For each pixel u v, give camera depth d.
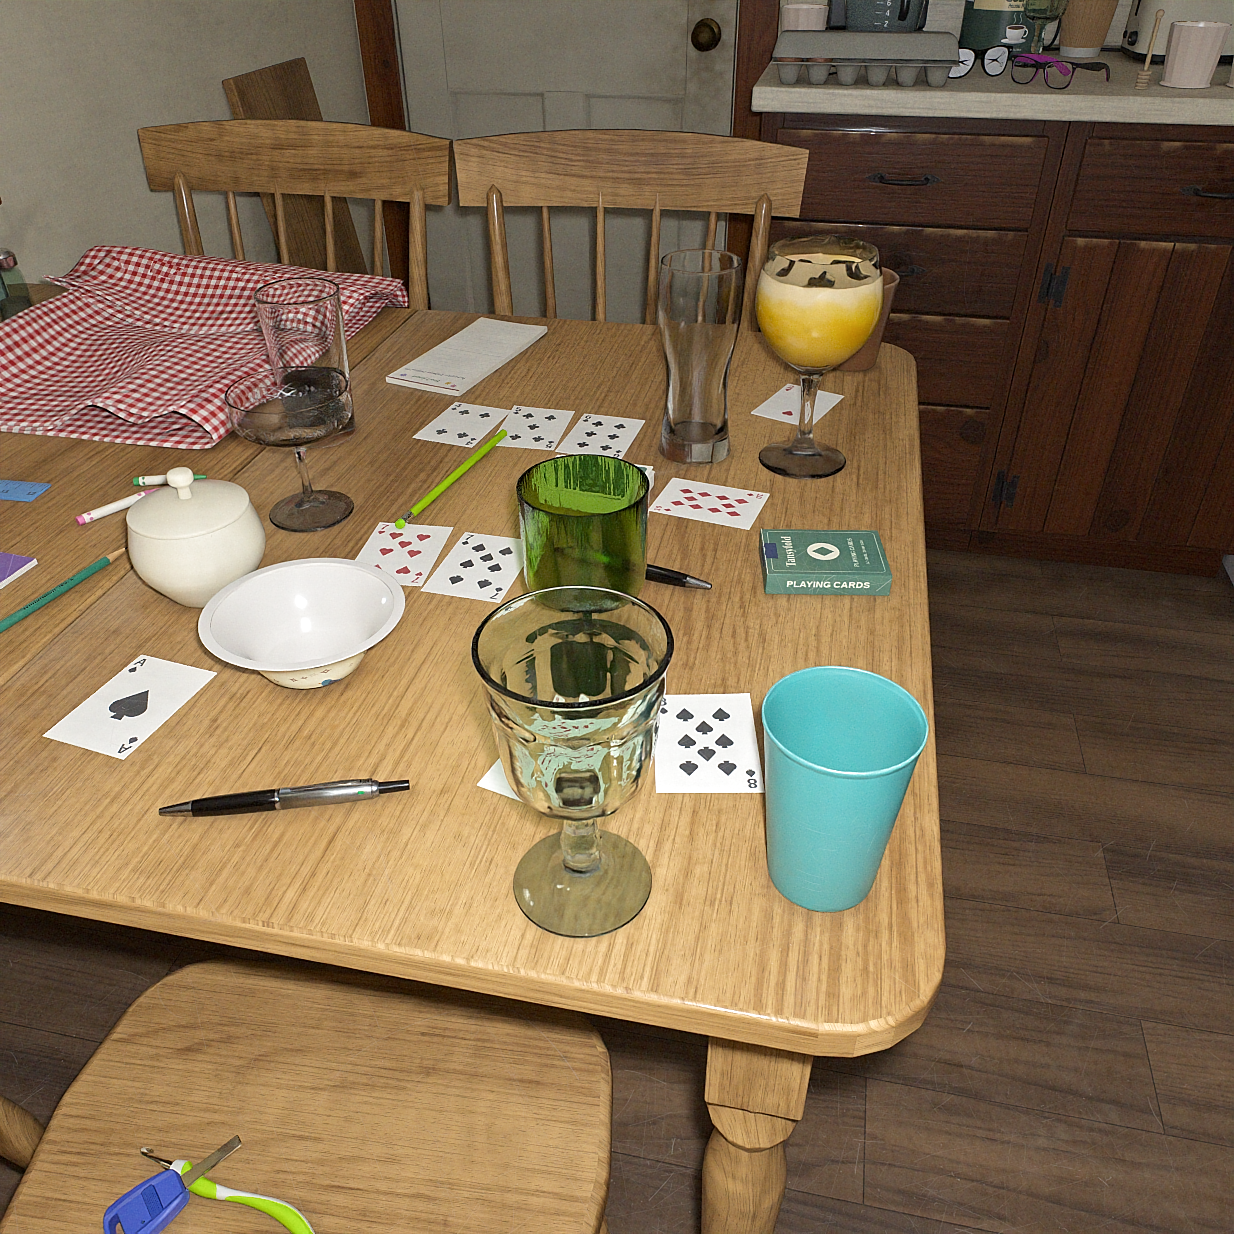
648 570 0.778
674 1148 1.188
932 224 1.806
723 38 2.245
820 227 1.831
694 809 0.591
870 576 0.757
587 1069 0.788
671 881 0.549
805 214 1.823
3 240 1.461
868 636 0.726
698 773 0.615
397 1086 0.778
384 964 0.522
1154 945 1.409
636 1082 1.254
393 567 0.803
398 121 2.470
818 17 1.892
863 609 0.753
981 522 2.108
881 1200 1.139
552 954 0.512
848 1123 1.210
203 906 0.538
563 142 1.391
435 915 0.532
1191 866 1.522
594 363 1.144
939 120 1.713
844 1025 0.479
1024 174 1.715
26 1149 0.942
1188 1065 1.266
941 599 2.093
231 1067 0.791
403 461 0.952
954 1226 1.117
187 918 0.537
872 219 1.805
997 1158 1.176
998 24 1.893
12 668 0.704
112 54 1.628
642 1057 1.281
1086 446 1.954
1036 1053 1.281
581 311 2.666
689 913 0.532
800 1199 1.141
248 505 0.747
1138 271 1.762
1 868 0.560
